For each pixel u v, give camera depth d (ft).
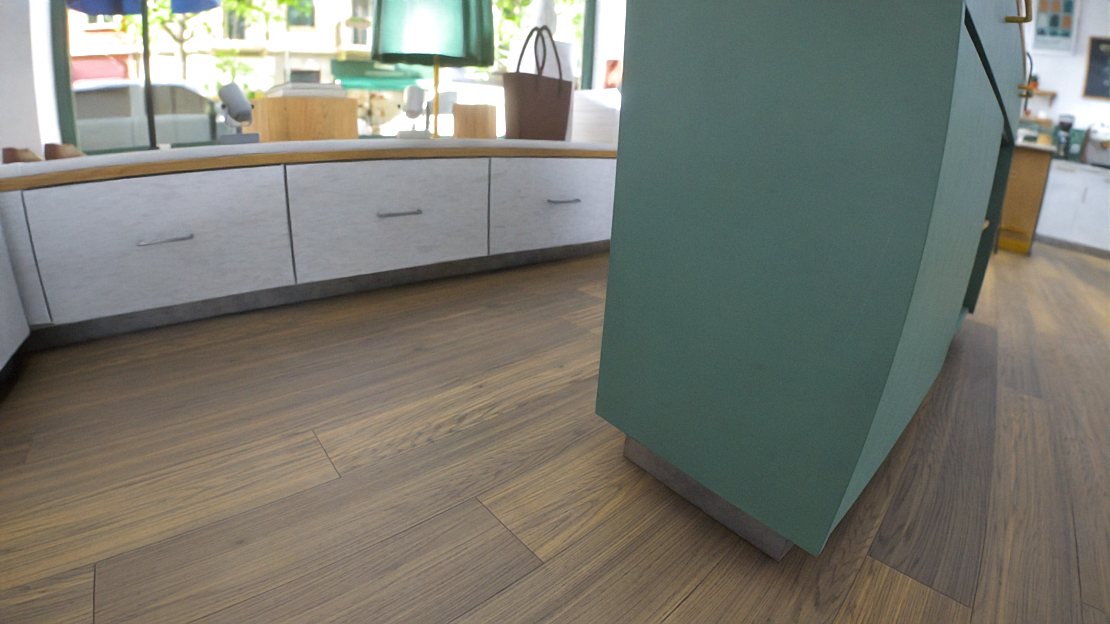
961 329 4.635
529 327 4.338
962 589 1.577
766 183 1.555
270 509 2.027
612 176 6.635
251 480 2.196
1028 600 1.445
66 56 4.580
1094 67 11.272
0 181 2.628
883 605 1.576
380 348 3.779
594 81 9.994
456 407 3.022
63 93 4.683
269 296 4.483
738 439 1.816
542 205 6.033
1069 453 2.368
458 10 5.470
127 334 3.671
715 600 1.690
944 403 3.102
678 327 1.990
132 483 2.020
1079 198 11.653
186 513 1.909
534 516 2.146
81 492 1.881
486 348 3.881
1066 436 2.555
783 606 1.636
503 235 5.803
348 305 4.666
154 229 3.507
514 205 5.773
